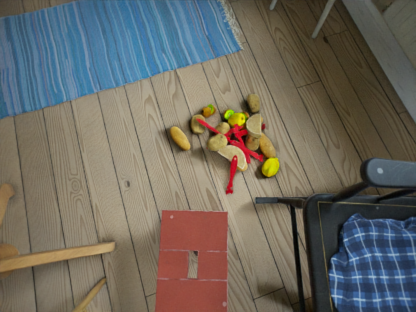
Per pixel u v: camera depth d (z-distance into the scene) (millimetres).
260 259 1053
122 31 1357
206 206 1113
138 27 1364
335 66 1302
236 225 1091
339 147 1185
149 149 1185
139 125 1218
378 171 483
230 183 1105
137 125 1218
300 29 1365
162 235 838
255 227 1088
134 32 1355
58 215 1103
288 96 1256
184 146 1142
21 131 1209
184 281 800
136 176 1149
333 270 648
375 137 1197
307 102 1248
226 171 1155
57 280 1034
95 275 1038
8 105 1240
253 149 1135
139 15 1385
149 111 1237
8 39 1342
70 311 1004
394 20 1095
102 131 1208
